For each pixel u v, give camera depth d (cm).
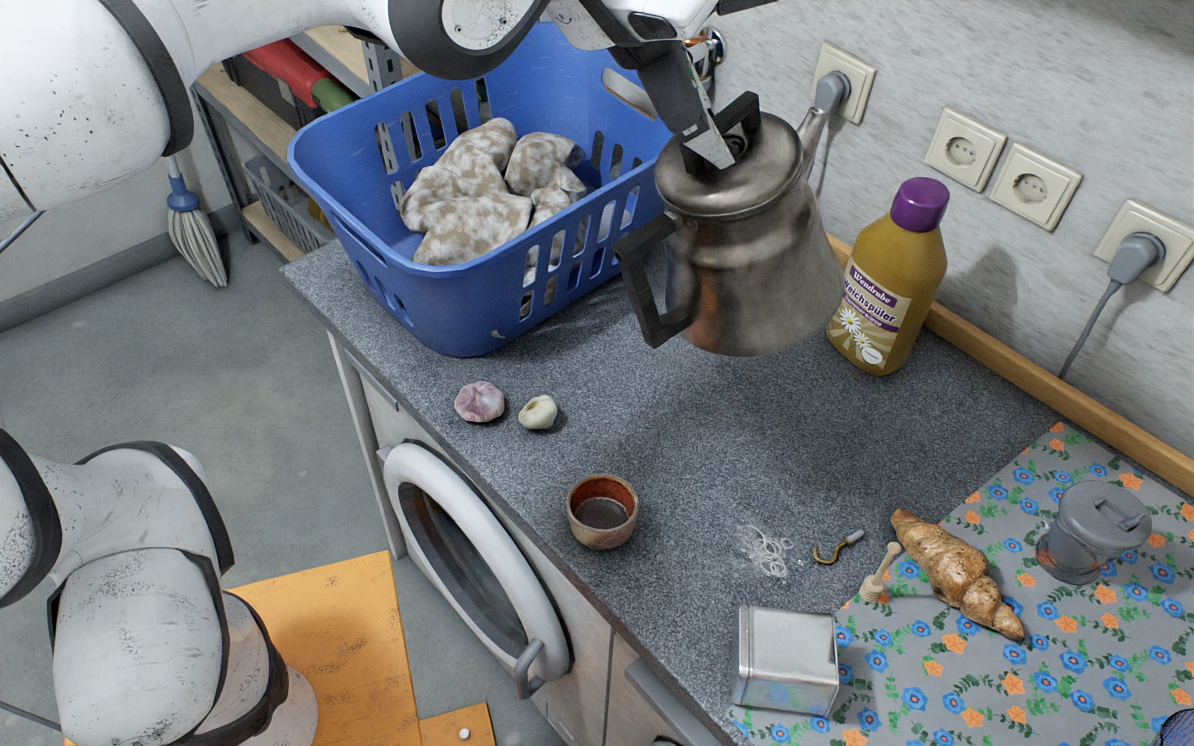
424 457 147.5
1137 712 99.6
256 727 95.4
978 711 99.2
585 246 123.6
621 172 142.4
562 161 135.7
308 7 66.7
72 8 52.1
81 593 75.2
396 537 202.4
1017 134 113.7
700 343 91.0
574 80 141.0
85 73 51.5
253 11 64.6
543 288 124.2
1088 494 102.7
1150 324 114.1
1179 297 109.9
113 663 71.6
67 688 72.1
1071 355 120.4
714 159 77.6
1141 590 107.6
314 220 260.5
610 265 133.0
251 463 224.5
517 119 143.6
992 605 102.3
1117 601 106.8
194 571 78.1
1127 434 116.5
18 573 67.2
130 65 53.6
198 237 247.0
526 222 123.6
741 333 87.9
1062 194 112.4
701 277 85.1
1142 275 110.5
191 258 253.0
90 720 71.0
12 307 246.3
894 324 117.7
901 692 100.2
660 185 81.7
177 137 57.7
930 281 112.4
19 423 231.7
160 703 71.8
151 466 81.3
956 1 111.1
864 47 123.1
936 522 112.4
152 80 55.2
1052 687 100.9
